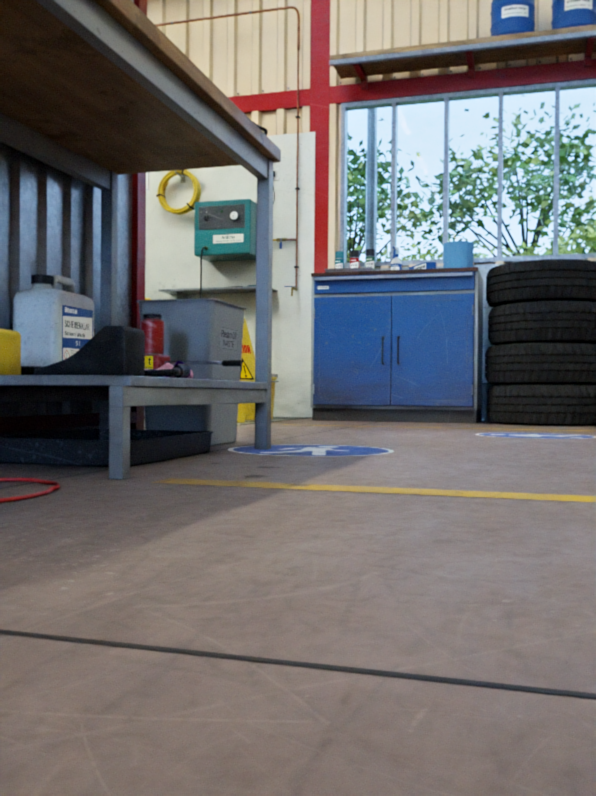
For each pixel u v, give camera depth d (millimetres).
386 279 4806
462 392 4681
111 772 349
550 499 1275
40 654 504
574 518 1084
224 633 552
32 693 439
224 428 2599
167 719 406
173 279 5842
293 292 5583
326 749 373
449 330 4700
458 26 5299
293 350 5585
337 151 5526
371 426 4117
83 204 2475
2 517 1050
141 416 2816
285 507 1165
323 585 692
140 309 2520
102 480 1500
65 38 1552
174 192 5836
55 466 1772
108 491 1334
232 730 393
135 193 2776
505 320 4566
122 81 1764
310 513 1109
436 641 538
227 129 2020
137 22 1501
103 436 2318
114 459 1519
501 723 404
